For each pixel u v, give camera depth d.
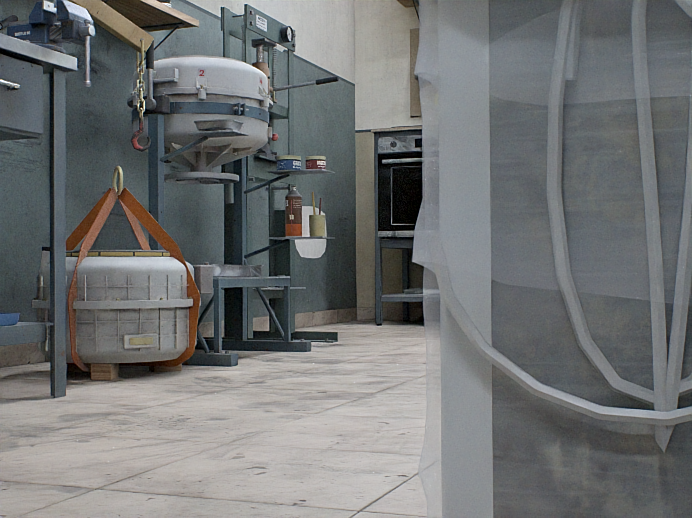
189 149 3.606
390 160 5.684
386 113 6.412
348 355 3.722
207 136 3.375
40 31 2.459
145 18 3.962
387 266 6.400
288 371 3.127
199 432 1.934
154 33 4.224
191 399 2.444
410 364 3.341
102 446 1.783
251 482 1.466
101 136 3.859
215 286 3.377
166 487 1.435
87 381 2.877
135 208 3.081
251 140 3.616
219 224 4.744
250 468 1.571
